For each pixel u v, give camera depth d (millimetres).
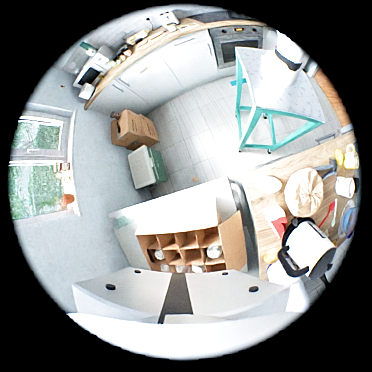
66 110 595
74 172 660
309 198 210
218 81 1168
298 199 225
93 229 718
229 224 443
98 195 872
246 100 1082
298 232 250
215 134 1256
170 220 532
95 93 715
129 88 910
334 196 209
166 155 1480
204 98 1258
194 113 1319
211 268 541
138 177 1225
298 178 228
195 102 1303
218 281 66
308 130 341
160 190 1539
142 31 403
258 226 360
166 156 1481
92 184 840
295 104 254
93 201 806
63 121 619
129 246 808
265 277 339
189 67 857
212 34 410
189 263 512
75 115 679
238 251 453
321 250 118
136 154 1221
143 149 1187
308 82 183
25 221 201
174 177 1459
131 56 548
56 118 531
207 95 1241
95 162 918
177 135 1414
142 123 1239
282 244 308
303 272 130
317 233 174
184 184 1420
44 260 218
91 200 790
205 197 586
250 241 861
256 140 1101
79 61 421
